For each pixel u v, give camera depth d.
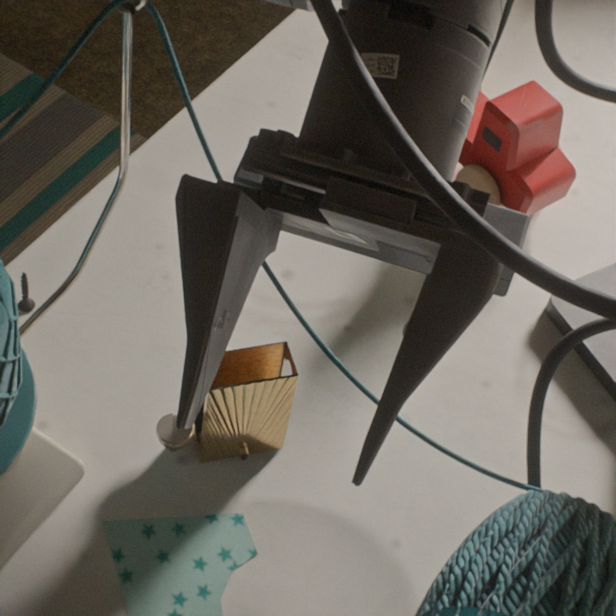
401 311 0.594
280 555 0.505
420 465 0.541
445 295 0.378
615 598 0.430
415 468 0.539
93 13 1.866
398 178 0.382
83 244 0.594
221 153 0.644
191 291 0.387
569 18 0.758
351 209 0.383
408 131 0.407
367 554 0.510
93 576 0.488
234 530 0.509
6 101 1.717
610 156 0.683
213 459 0.527
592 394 0.577
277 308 0.585
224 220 0.387
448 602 0.433
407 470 0.538
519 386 0.575
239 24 1.893
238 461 0.530
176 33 1.861
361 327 0.584
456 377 0.573
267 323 0.579
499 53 0.727
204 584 0.492
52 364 0.549
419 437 0.527
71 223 0.601
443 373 0.574
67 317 0.566
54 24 1.839
